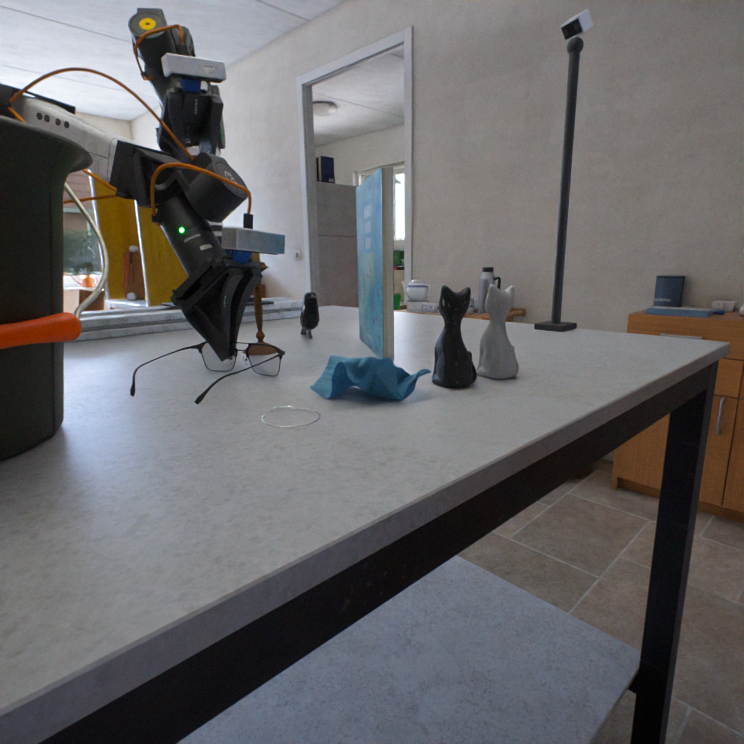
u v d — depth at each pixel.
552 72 2.384
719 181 1.998
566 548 1.761
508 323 1.083
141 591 0.226
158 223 0.652
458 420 0.452
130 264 4.006
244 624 0.230
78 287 5.786
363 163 6.768
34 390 0.391
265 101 3.999
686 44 2.001
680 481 0.851
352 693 0.916
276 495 0.315
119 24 3.499
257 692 0.922
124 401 0.531
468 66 2.688
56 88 4.771
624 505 2.054
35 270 0.376
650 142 2.145
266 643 0.254
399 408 0.490
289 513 0.292
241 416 0.474
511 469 0.381
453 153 2.845
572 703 0.889
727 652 1.298
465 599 1.159
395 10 2.962
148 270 3.460
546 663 0.976
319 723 0.859
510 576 1.612
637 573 1.619
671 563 0.885
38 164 0.364
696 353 0.730
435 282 3.093
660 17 2.047
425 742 0.822
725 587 1.547
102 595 0.224
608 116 2.243
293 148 3.851
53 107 0.668
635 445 2.074
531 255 2.614
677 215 2.119
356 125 6.244
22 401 0.380
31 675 0.182
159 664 0.204
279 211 4.118
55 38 3.708
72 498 0.316
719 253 2.038
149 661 0.201
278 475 0.343
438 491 0.320
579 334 0.919
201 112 0.814
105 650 0.192
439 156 2.915
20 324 0.353
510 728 0.844
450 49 2.748
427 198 3.028
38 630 0.203
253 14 3.379
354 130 6.488
